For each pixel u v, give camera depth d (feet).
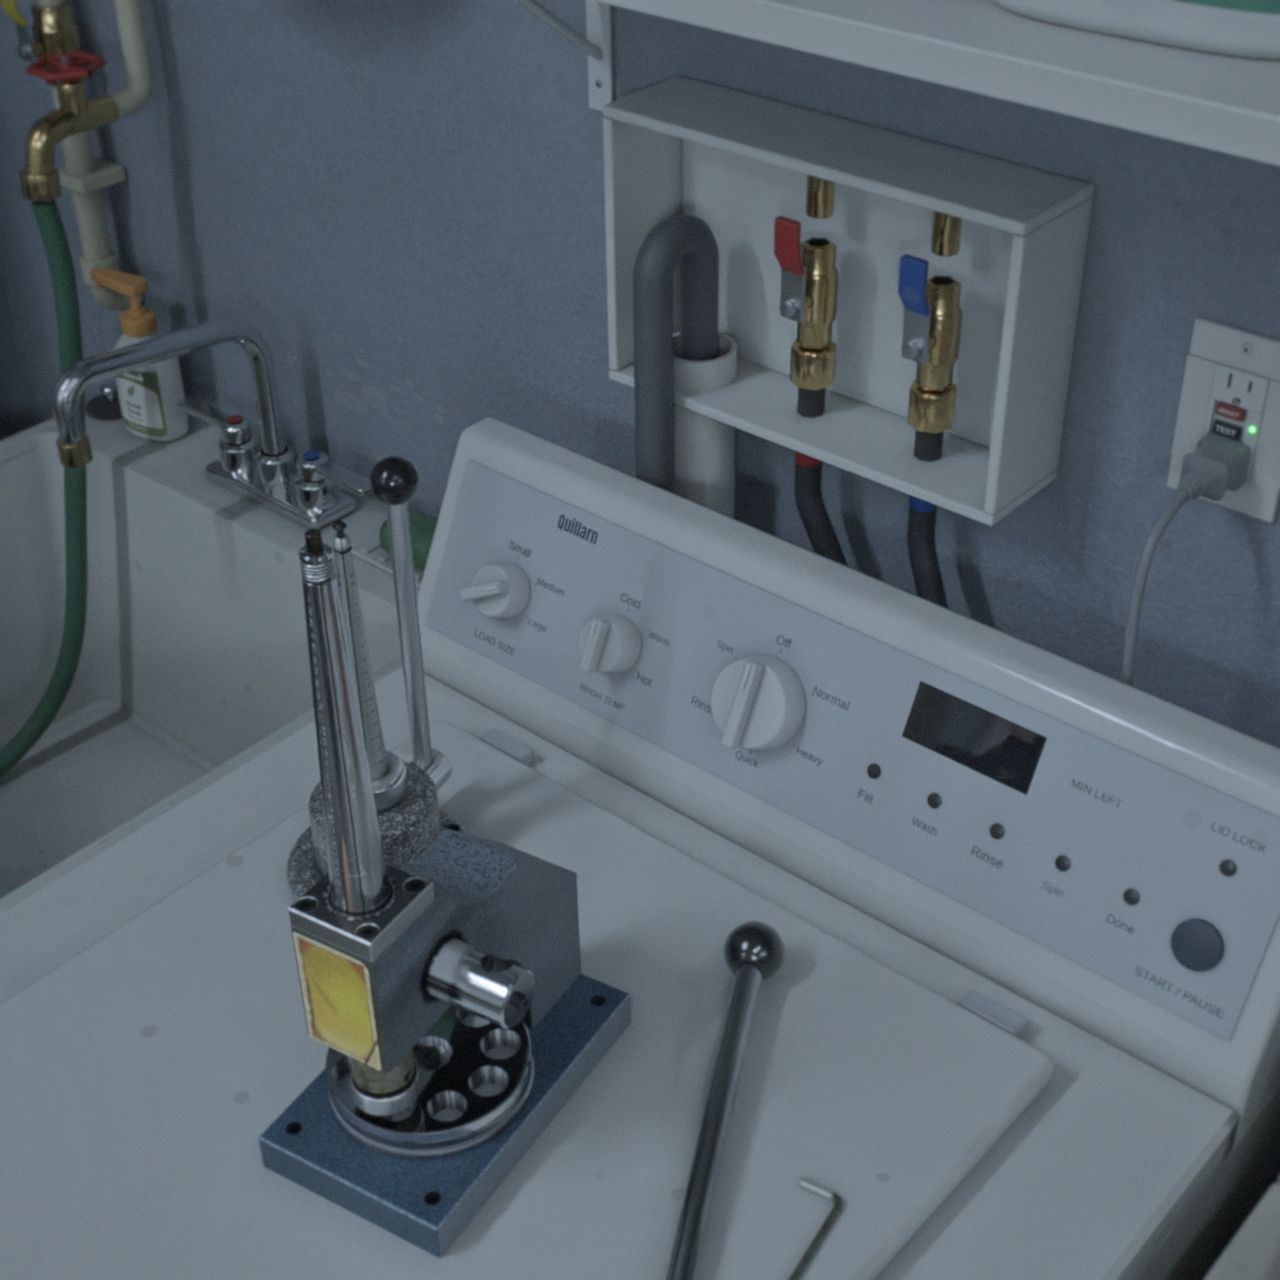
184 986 3.673
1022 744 3.668
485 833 4.037
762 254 4.229
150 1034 3.570
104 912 3.955
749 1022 3.484
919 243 3.929
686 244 4.068
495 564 4.378
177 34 5.361
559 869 3.369
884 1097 3.417
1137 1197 3.315
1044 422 3.838
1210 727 3.516
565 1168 3.295
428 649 4.610
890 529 4.384
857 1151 3.317
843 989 3.642
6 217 6.474
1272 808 3.391
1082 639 4.150
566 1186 3.263
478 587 4.352
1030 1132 3.438
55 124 5.183
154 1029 3.581
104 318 6.339
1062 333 3.749
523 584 4.379
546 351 4.912
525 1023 3.462
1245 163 3.406
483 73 4.607
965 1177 3.356
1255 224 3.445
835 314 4.054
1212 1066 3.477
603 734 4.295
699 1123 3.374
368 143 5.016
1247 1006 3.431
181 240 5.818
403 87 4.824
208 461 5.916
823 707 3.937
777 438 4.123
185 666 6.175
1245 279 3.507
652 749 4.213
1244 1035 3.436
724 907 3.836
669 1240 3.167
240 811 4.221
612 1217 3.208
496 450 4.458
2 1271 3.135
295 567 5.478
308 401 5.749
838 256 4.087
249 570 5.656
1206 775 3.461
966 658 3.743
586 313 4.746
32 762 6.376
